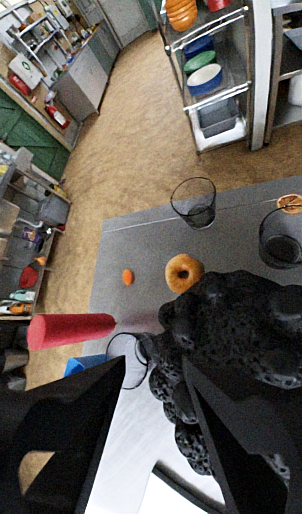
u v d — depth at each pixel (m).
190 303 0.176
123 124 2.548
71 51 3.109
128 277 0.421
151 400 0.307
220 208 0.366
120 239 0.489
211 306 0.165
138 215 0.483
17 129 2.354
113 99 3.152
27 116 2.498
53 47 2.866
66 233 2.291
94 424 0.056
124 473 0.281
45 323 0.227
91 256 1.864
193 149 1.635
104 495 0.281
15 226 1.918
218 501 0.205
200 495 0.219
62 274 2.030
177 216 0.415
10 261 2.132
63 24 2.872
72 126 3.281
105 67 3.583
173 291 0.342
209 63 1.038
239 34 0.927
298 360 0.096
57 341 0.237
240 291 0.173
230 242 0.333
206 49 1.158
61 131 2.951
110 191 2.093
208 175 1.447
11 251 2.154
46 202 2.176
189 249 0.372
